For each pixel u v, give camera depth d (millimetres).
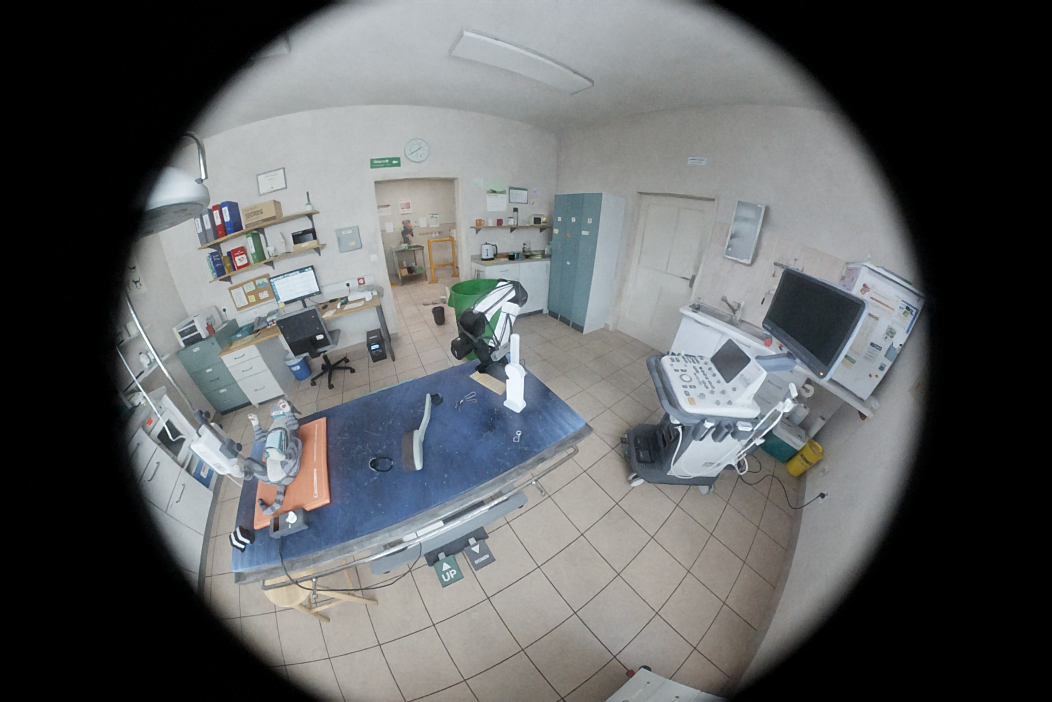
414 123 1627
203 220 743
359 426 719
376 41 518
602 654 483
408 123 1596
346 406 795
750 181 1123
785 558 588
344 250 1916
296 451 469
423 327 3092
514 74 1152
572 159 2557
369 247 2115
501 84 1307
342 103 1082
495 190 2571
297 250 1499
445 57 852
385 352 2413
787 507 857
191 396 952
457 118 1810
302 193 1402
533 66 990
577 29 590
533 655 504
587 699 306
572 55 862
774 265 1236
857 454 512
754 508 942
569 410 843
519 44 772
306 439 612
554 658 488
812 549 451
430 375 1000
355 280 2149
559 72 1050
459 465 634
